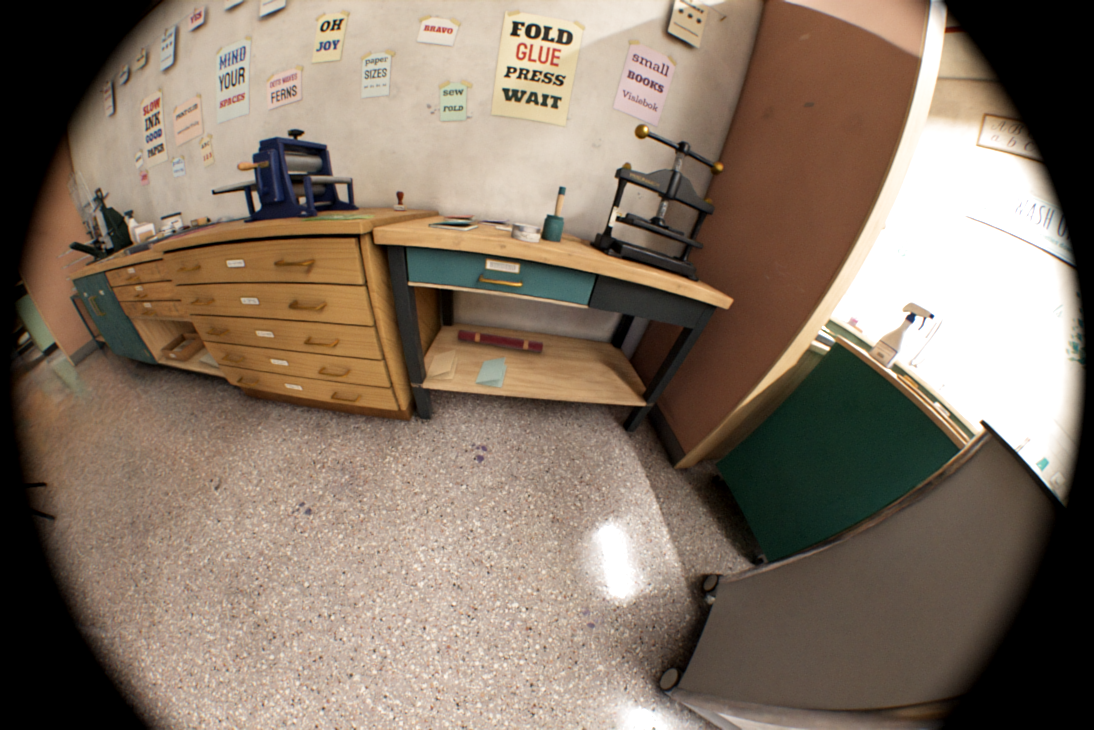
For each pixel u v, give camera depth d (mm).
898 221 837
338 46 358
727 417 743
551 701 320
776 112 439
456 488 746
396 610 425
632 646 439
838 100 235
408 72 501
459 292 1120
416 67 495
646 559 651
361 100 529
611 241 679
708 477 960
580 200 889
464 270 571
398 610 427
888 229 946
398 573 500
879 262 1093
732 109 601
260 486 522
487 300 1162
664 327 1171
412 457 796
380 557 517
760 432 732
